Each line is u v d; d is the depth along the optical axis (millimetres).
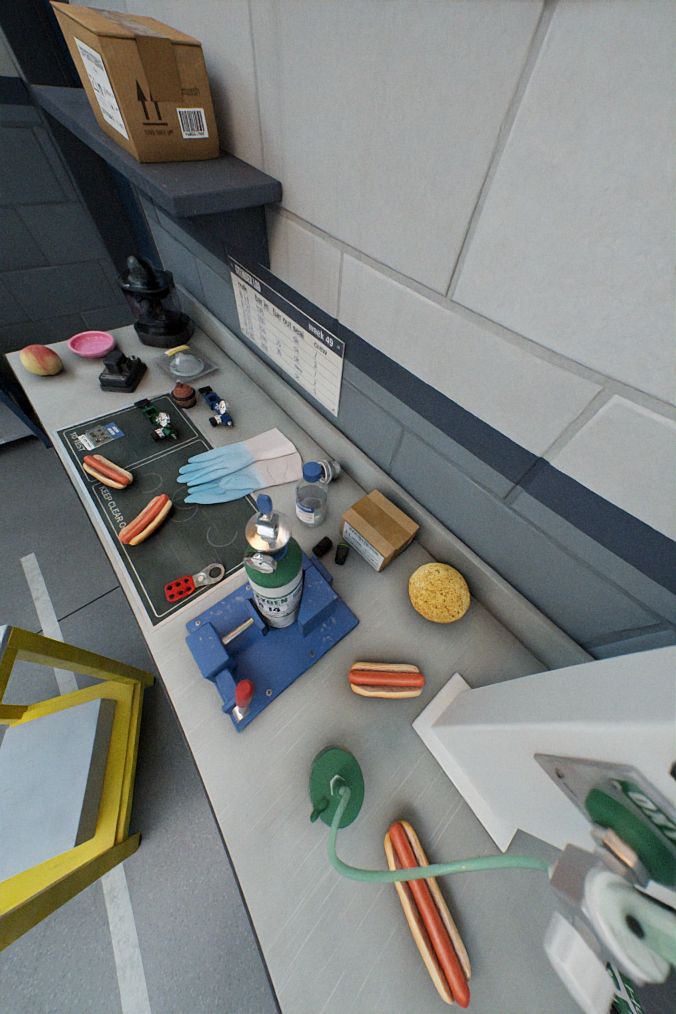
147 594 659
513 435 476
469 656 621
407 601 673
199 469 837
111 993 990
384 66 403
